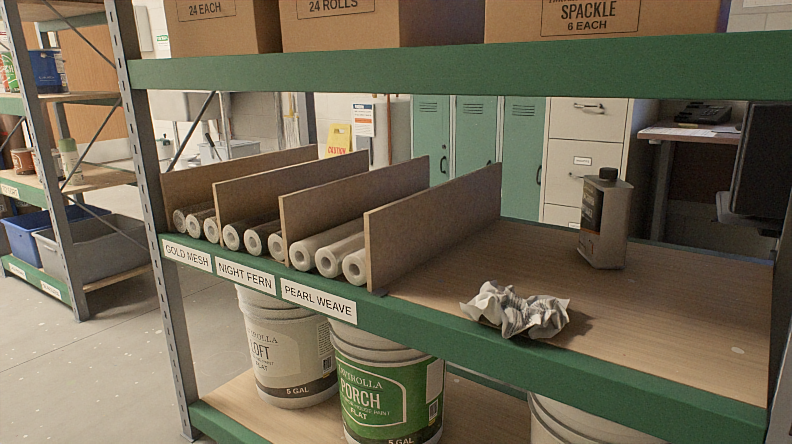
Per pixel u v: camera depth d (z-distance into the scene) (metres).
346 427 1.261
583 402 0.688
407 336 0.852
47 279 2.328
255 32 1.011
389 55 0.728
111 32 1.152
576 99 2.313
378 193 1.245
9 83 2.276
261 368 1.396
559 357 0.704
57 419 1.571
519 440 1.271
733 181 1.852
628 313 0.819
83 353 1.934
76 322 2.173
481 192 1.214
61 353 1.937
